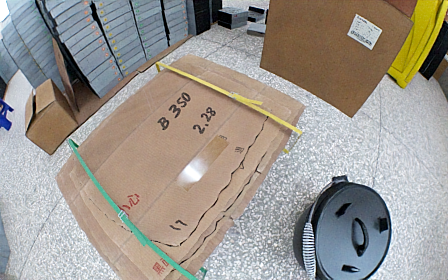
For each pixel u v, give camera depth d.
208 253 0.368
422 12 0.317
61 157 0.591
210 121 0.532
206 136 0.506
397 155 0.579
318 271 0.263
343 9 0.374
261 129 0.518
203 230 0.383
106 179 0.438
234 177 0.451
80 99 0.764
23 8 0.235
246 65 0.848
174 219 0.392
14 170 0.535
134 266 0.331
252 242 0.456
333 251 0.276
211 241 0.384
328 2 0.390
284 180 0.550
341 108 0.688
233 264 0.424
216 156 0.474
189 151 0.483
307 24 0.513
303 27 0.533
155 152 0.481
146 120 0.540
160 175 0.448
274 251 0.439
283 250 0.439
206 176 0.447
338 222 0.307
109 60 0.666
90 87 0.707
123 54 0.727
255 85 0.634
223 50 0.925
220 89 0.573
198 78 0.604
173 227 0.382
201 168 0.457
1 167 0.533
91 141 0.503
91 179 0.415
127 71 0.812
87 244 0.423
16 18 0.233
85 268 0.374
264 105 0.570
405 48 0.647
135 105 0.575
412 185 0.494
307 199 0.515
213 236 0.387
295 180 0.549
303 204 0.507
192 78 0.605
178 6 0.794
